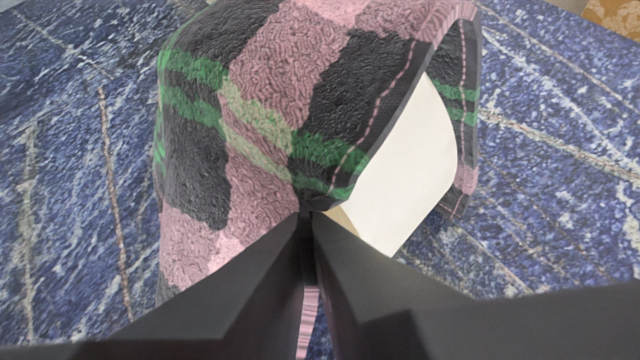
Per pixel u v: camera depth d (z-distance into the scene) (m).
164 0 0.367
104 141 0.261
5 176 0.254
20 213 0.233
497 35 0.272
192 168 0.107
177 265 0.115
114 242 0.212
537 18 0.278
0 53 0.353
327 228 0.078
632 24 1.061
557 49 0.256
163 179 0.216
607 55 0.247
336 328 0.063
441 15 0.083
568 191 0.194
